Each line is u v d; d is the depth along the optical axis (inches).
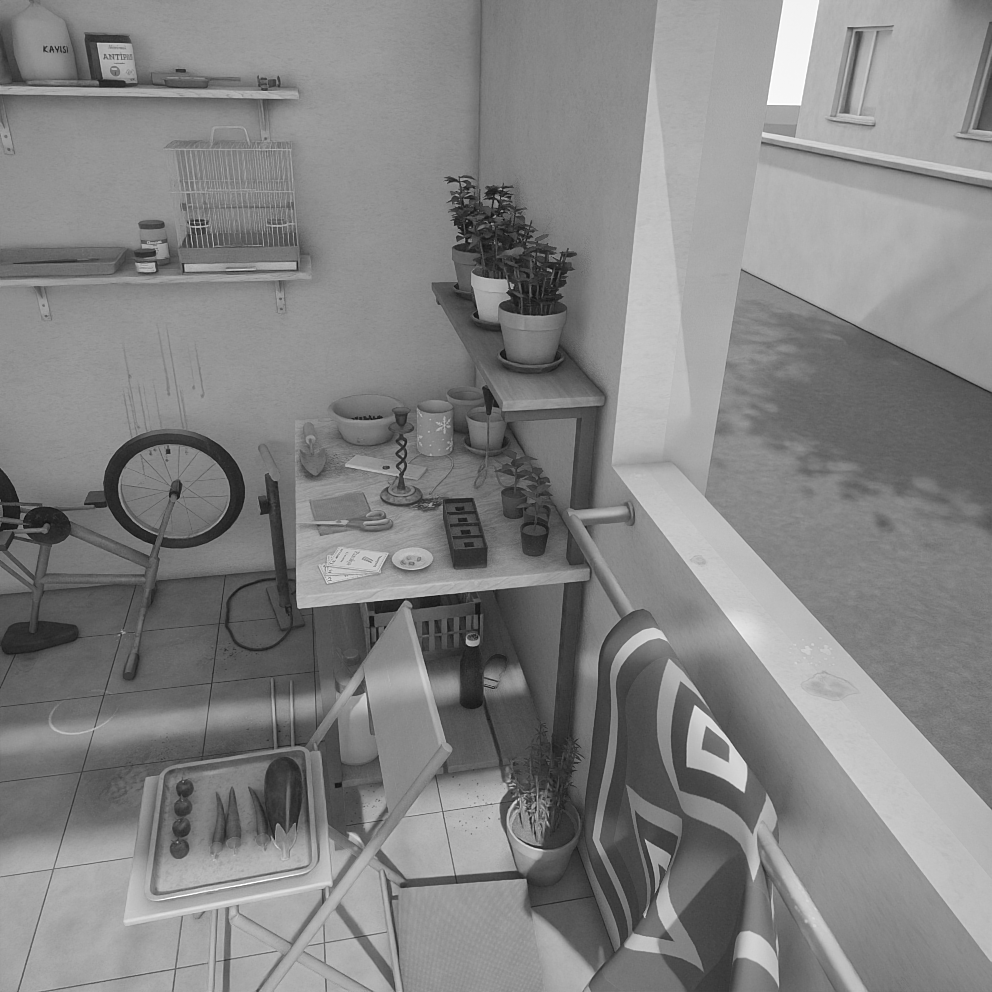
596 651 69.24
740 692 44.84
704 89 51.36
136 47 88.60
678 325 58.21
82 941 70.04
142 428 107.27
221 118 93.22
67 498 109.45
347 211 100.39
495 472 80.16
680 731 39.54
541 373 65.76
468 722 81.73
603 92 58.19
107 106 90.48
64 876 75.45
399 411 75.35
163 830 57.83
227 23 89.28
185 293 100.86
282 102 93.73
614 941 70.28
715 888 36.92
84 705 94.97
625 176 55.38
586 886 75.88
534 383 63.72
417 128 97.80
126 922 52.09
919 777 35.75
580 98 62.99
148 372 104.22
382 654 62.01
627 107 54.17
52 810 81.90
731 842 35.32
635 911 47.32
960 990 30.02
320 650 67.84
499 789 85.63
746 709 44.32
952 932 30.20
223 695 97.00
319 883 54.74
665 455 62.84
